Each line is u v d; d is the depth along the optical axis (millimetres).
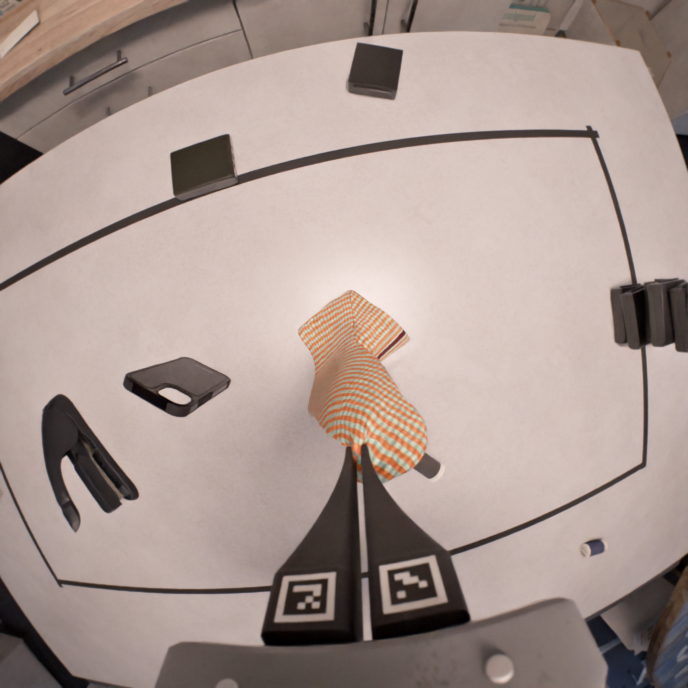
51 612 456
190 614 451
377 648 50
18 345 408
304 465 428
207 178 370
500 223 407
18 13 303
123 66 457
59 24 313
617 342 415
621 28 841
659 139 396
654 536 461
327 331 388
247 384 418
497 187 403
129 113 384
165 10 370
